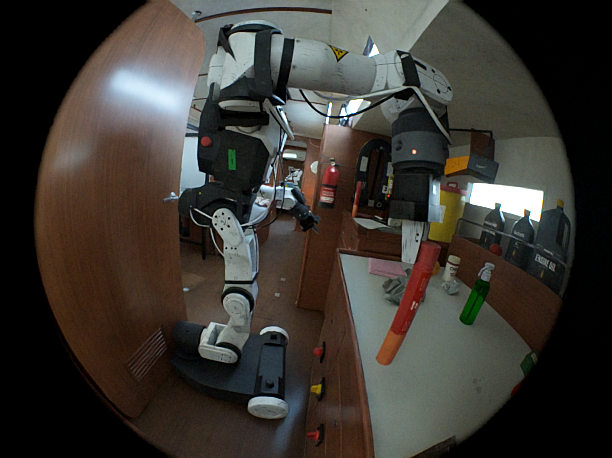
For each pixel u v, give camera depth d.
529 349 0.194
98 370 0.286
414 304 0.260
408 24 0.342
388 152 1.376
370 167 1.477
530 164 0.463
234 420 0.647
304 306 1.768
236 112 0.465
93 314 0.373
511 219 0.595
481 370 0.226
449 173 0.224
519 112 0.349
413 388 0.232
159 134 0.651
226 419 0.639
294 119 3.012
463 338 0.343
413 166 0.245
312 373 0.921
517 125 0.439
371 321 0.425
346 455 0.178
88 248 0.386
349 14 0.584
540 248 0.309
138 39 0.305
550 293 0.198
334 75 0.204
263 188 1.005
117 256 0.527
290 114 2.784
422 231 0.248
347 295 0.500
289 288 2.091
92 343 0.321
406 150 0.239
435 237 0.921
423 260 0.249
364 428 0.159
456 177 1.109
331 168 1.410
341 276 0.611
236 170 0.620
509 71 0.203
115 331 0.471
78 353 0.209
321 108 2.282
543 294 0.233
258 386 0.753
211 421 0.596
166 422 0.460
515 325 0.318
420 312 0.466
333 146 1.469
